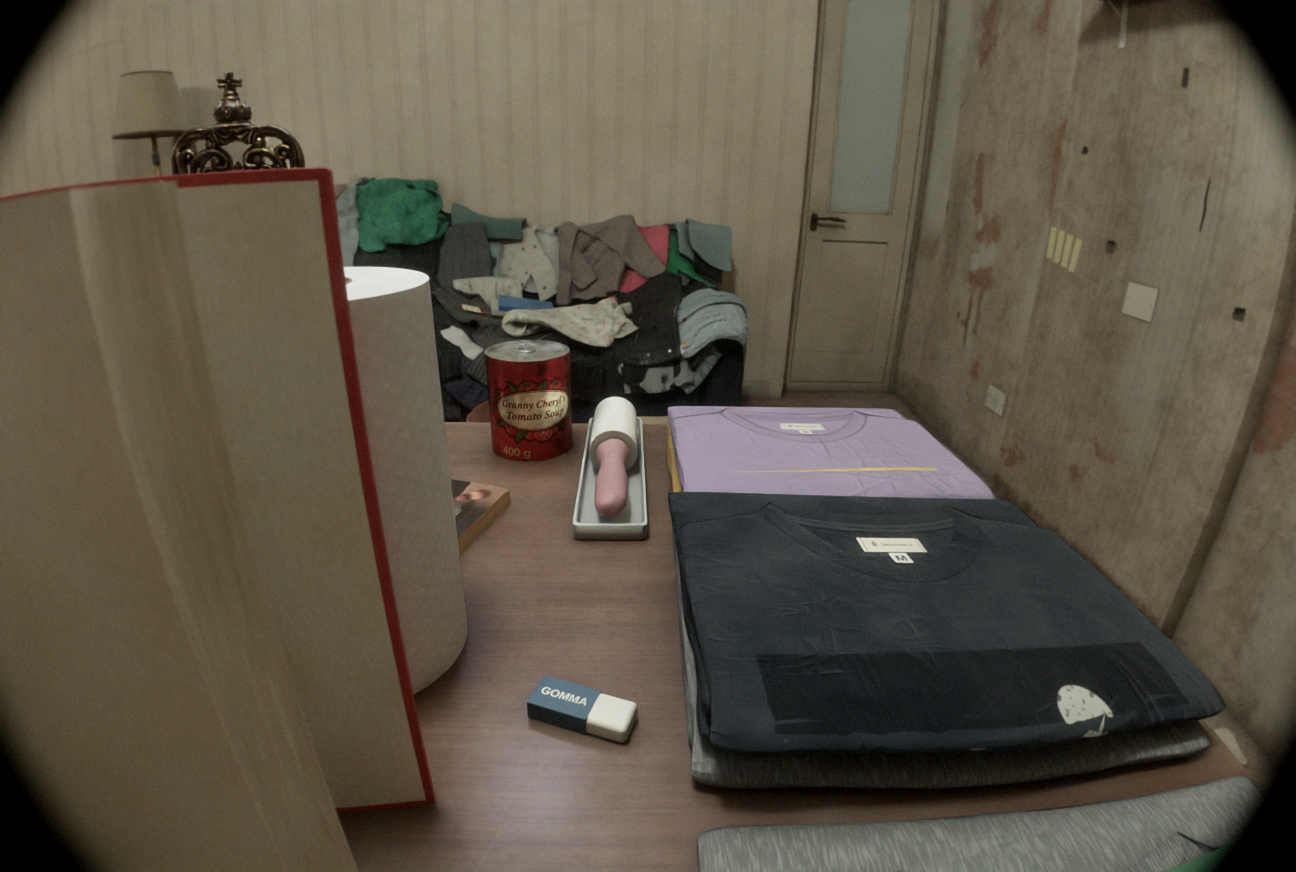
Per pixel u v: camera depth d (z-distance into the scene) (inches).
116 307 4.44
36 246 3.92
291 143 21.40
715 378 84.14
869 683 12.24
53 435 4.54
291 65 98.52
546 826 11.10
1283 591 43.31
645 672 14.89
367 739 10.52
